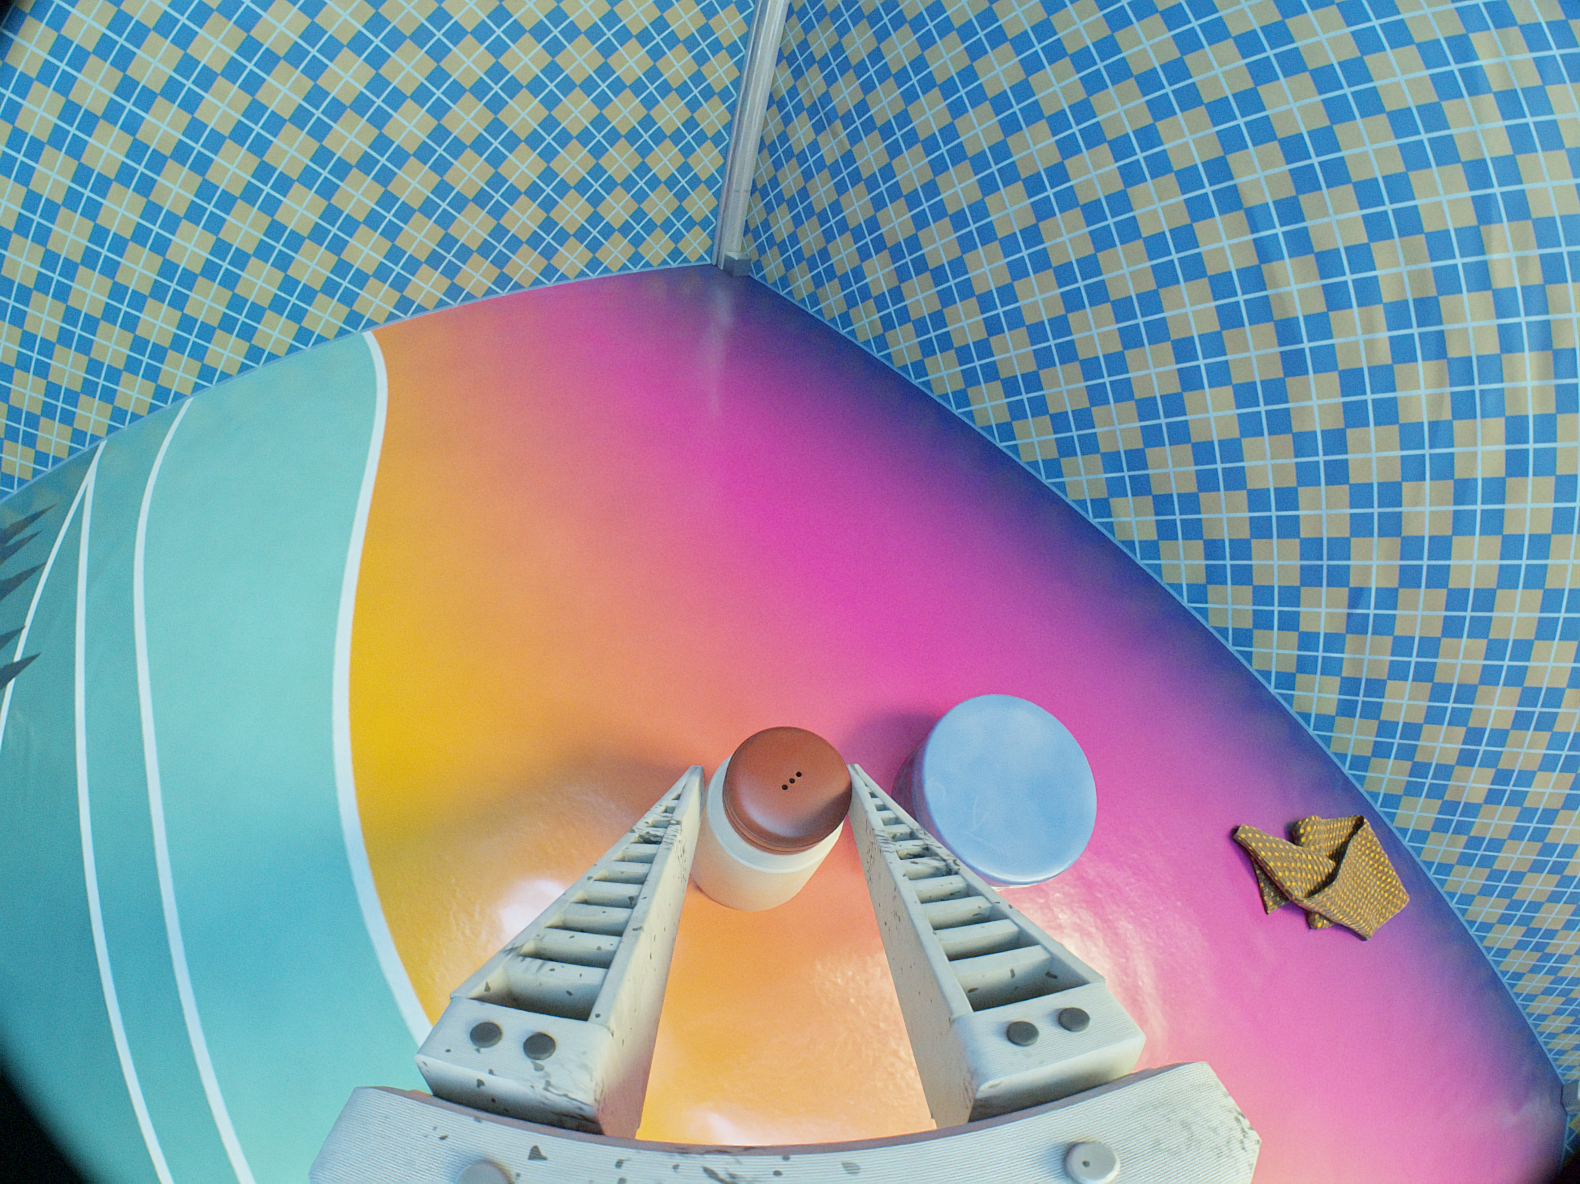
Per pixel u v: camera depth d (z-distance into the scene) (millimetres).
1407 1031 144
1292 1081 141
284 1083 79
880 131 447
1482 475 185
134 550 197
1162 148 280
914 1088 154
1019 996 64
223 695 178
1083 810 213
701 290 618
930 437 490
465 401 384
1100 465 433
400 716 214
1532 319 125
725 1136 129
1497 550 184
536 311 509
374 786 187
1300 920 220
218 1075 63
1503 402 160
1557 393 123
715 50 458
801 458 423
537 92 382
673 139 520
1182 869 244
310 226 314
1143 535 424
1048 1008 52
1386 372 224
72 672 127
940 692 303
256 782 161
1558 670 146
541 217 489
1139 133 286
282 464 290
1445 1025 136
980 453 492
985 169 392
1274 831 268
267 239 288
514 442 364
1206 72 225
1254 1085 145
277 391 340
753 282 670
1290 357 277
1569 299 97
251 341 331
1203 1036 171
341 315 395
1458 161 126
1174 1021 178
